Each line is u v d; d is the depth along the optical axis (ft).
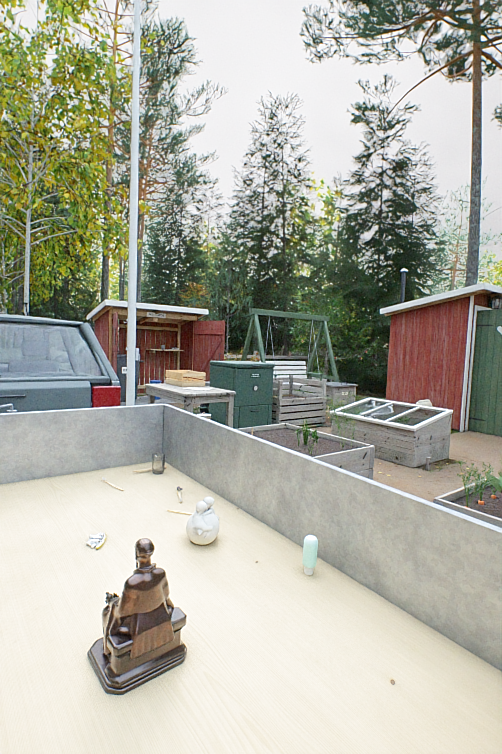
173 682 2.915
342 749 2.507
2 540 4.668
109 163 58.547
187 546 4.773
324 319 32.264
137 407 7.473
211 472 6.493
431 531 3.623
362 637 3.468
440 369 23.021
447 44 36.603
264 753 2.456
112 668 2.864
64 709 2.662
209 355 29.236
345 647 3.344
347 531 4.363
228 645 3.292
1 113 48.952
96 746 2.439
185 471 7.166
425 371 23.725
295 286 76.112
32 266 70.209
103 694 2.787
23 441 6.392
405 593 3.833
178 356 32.408
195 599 3.834
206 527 4.724
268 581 4.183
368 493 4.144
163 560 4.453
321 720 2.690
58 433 6.693
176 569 4.299
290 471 5.049
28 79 46.133
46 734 2.493
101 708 2.684
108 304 25.522
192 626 3.480
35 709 2.650
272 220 81.163
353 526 4.299
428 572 3.650
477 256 32.956
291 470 5.034
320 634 3.474
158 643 2.956
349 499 4.335
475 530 3.327
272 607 3.785
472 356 22.222
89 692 2.796
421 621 3.710
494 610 3.222
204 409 22.950
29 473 6.495
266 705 2.776
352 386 24.274
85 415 6.924
